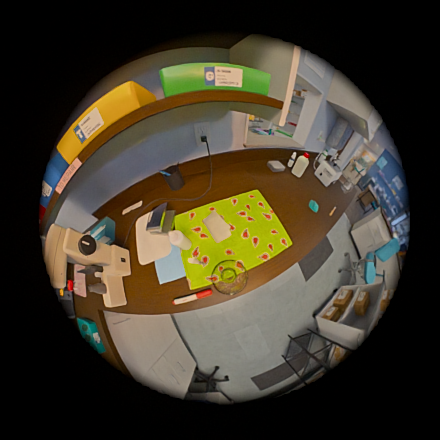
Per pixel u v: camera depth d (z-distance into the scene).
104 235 0.261
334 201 0.436
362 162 2.935
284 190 0.452
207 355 0.500
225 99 0.094
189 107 0.231
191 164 0.452
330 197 0.451
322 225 0.358
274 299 0.880
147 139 0.265
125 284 0.236
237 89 0.084
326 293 0.778
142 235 0.339
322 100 0.186
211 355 0.504
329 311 0.510
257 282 0.272
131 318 0.300
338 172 0.381
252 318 0.784
